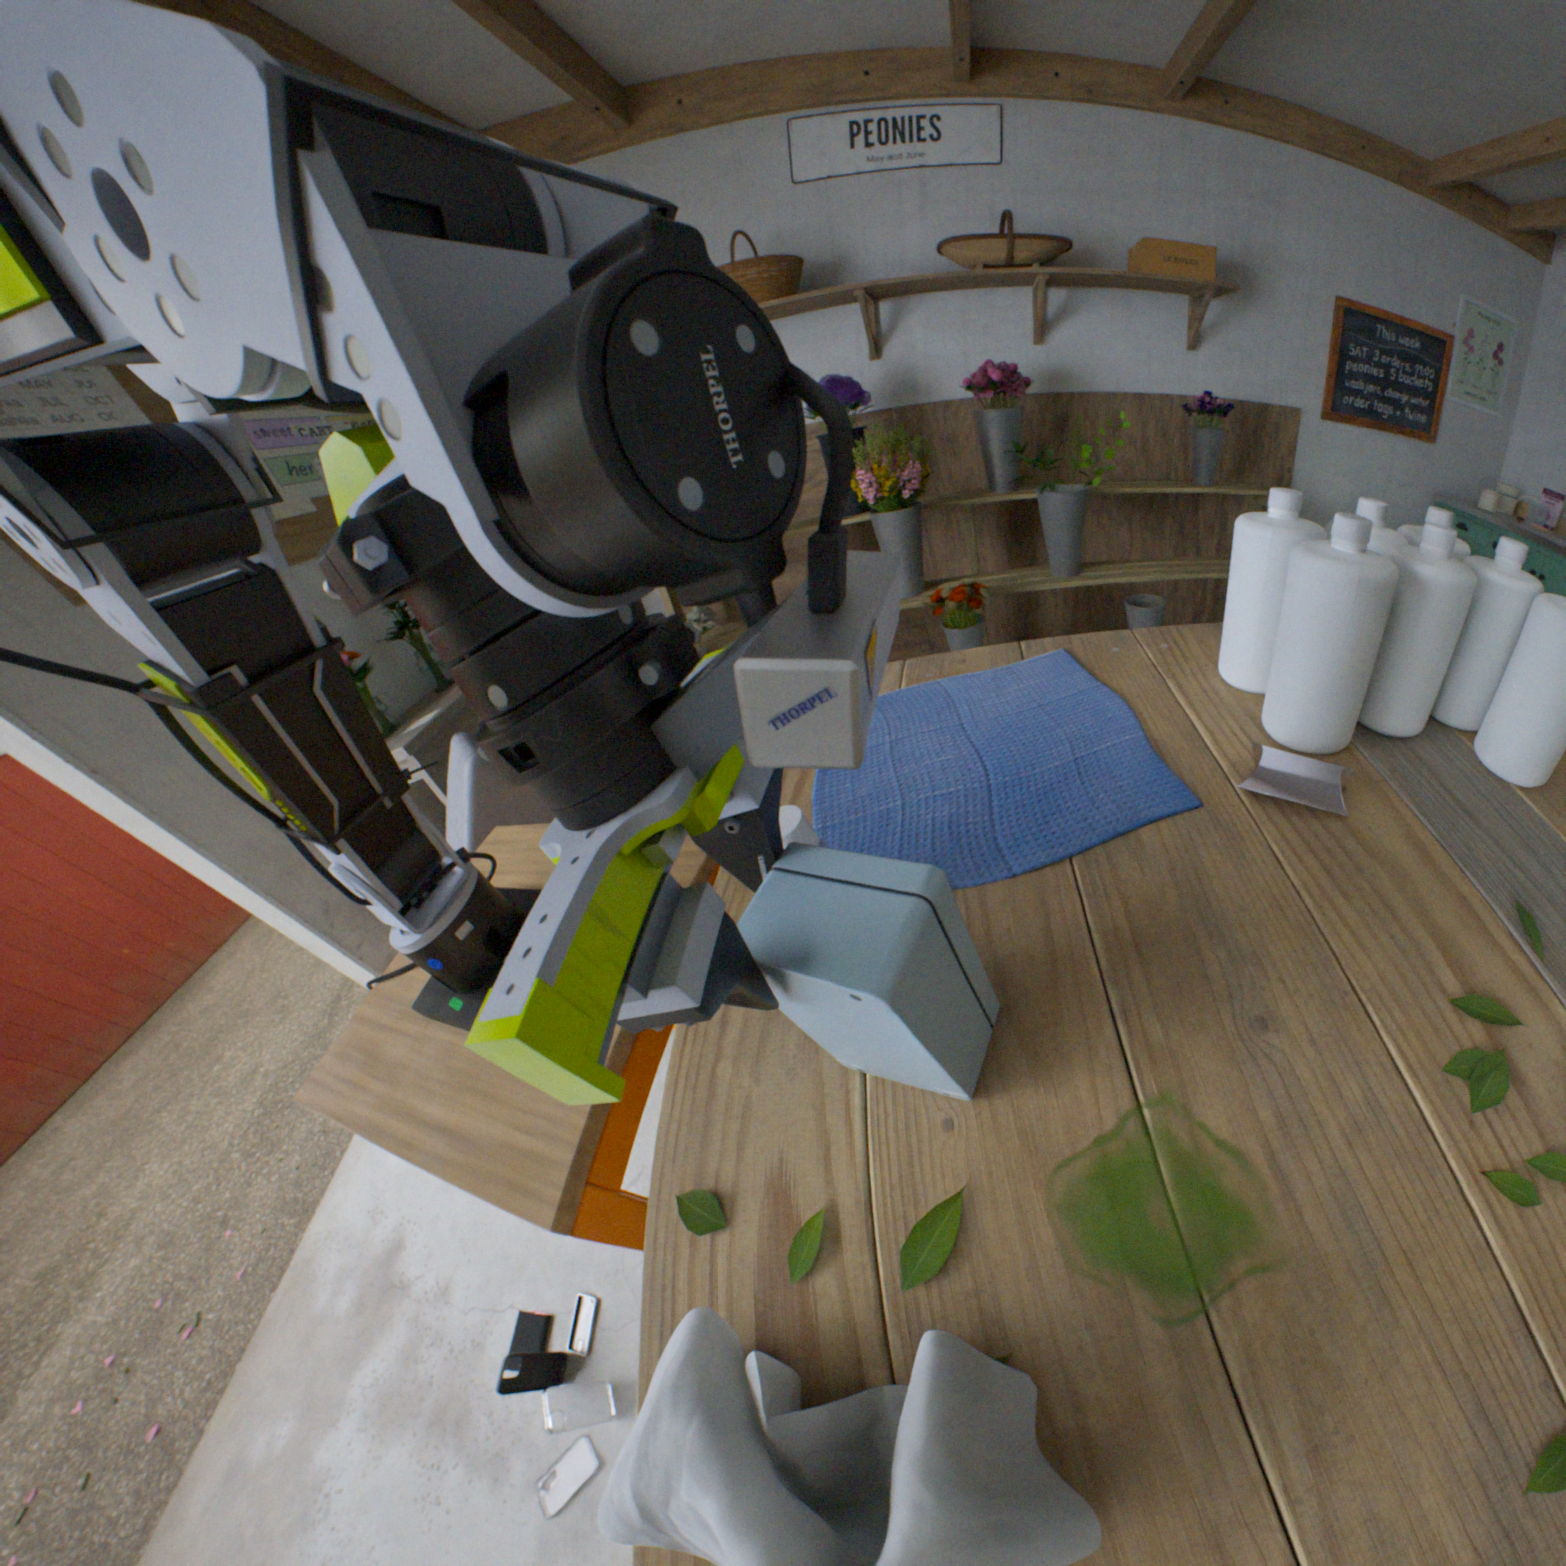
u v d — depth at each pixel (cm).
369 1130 11.9
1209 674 56.0
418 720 73.1
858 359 143.5
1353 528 34.0
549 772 8.0
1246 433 207.4
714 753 11.5
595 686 8.3
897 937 16.5
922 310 138.2
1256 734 47.7
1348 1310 16.2
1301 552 36.1
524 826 36.3
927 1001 18.0
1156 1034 26.8
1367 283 161.1
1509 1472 9.2
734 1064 23.0
